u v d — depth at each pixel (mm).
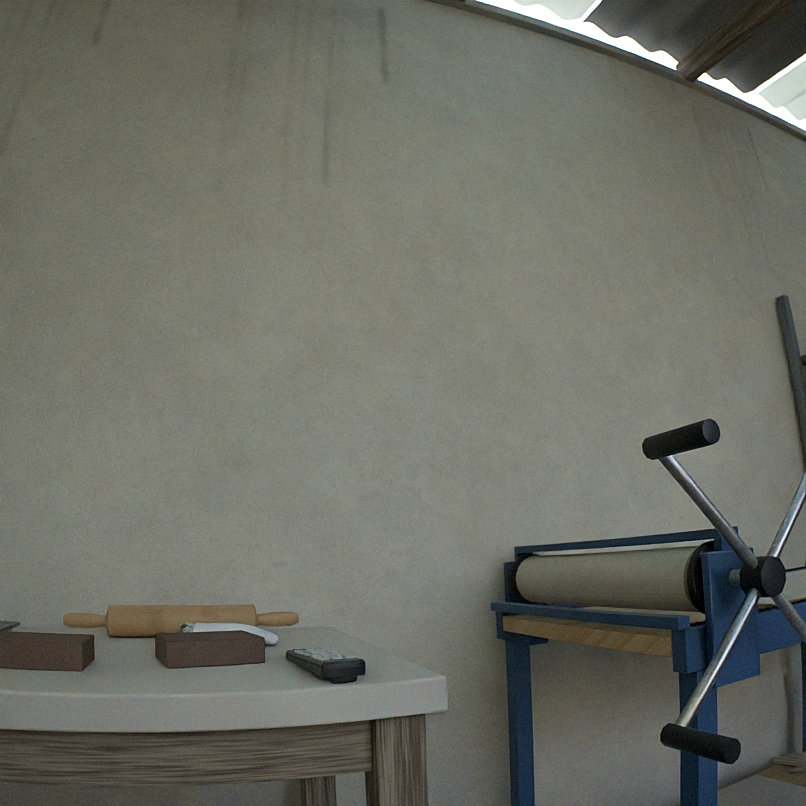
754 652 801
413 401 1432
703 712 771
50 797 973
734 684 1572
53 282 1207
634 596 956
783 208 2171
